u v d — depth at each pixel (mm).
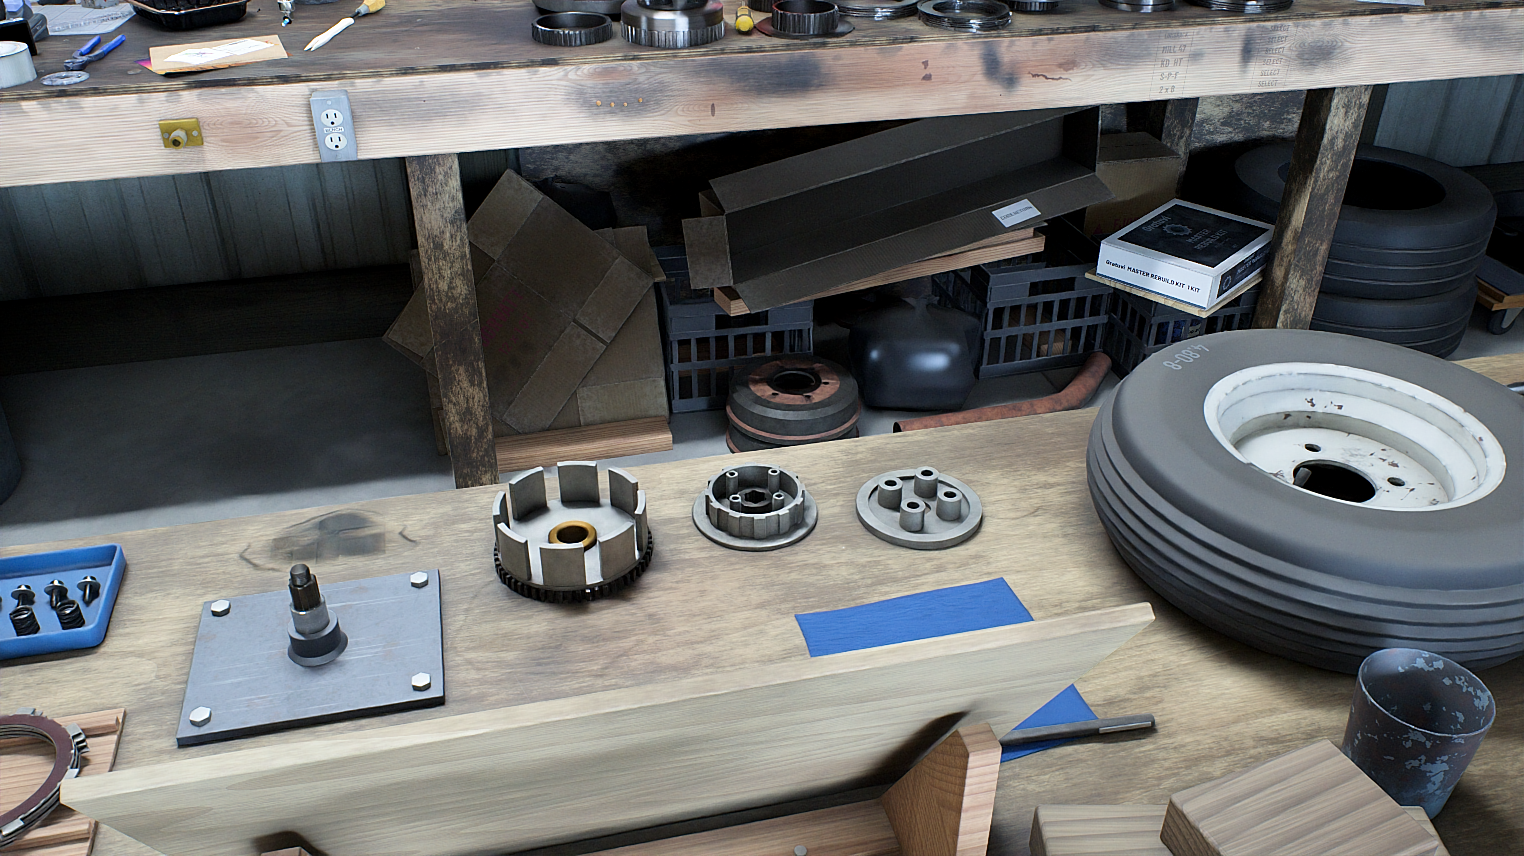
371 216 3087
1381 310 2959
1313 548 868
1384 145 3695
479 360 2400
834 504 1102
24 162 1986
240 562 1029
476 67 2074
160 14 2205
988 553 1043
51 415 2884
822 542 1055
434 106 2093
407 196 3087
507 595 994
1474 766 843
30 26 2153
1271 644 914
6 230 2903
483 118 2123
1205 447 966
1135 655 937
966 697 623
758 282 2647
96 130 1986
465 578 1012
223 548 1045
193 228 3000
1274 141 3490
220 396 2960
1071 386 2897
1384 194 3376
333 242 3105
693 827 798
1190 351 1092
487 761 539
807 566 1027
